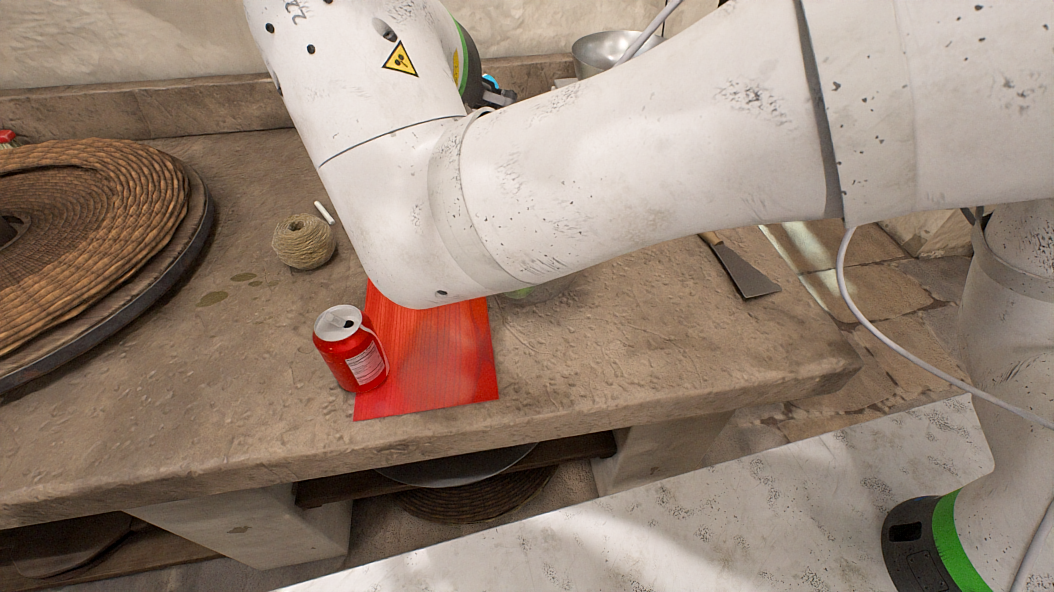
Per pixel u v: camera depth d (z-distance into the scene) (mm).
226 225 793
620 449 954
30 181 774
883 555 472
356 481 928
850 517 498
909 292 1772
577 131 196
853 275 1833
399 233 255
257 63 956
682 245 759
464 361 600
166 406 559
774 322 649
